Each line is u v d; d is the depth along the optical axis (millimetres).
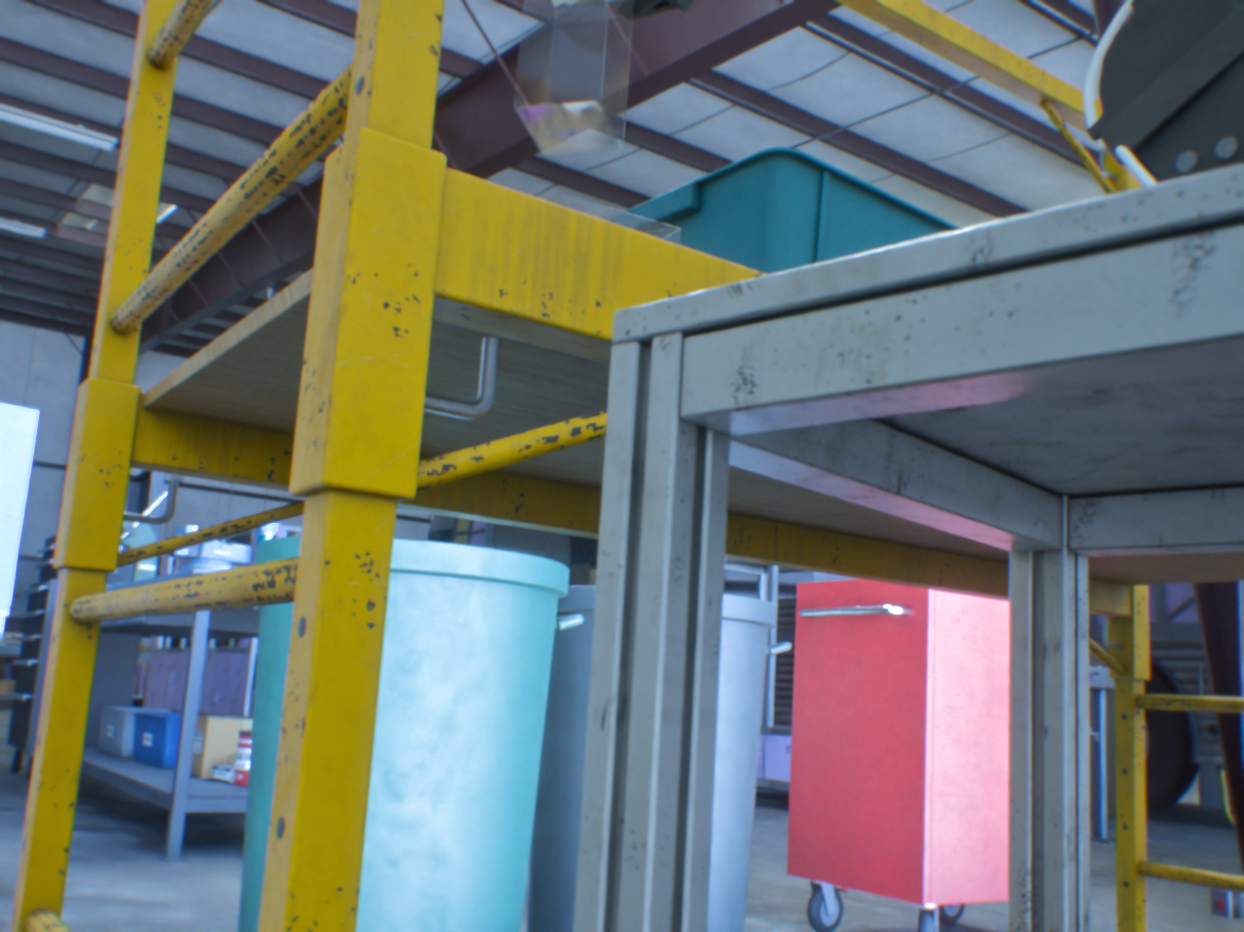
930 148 9887
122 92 10391
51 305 20666
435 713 1865
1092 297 382
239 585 726
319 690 589
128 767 4602
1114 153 581
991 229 408
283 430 1298
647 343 518
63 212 14721
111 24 9057
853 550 1812
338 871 585
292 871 573
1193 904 4075
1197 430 609
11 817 4454
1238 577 2010
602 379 1012
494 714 1923
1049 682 781
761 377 467
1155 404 565
